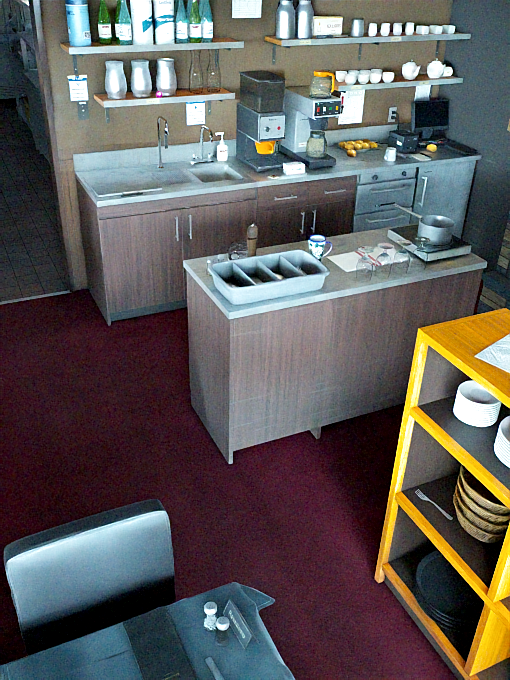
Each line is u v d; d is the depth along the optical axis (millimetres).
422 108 5408
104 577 1917
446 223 3659
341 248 3656
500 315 2344
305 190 4787
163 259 4573
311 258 3310
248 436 3450
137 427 3725
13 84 9928
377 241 3754
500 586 2152
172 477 3394
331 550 3021
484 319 2316
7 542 3009
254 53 4796
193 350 3658
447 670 2543
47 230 6077
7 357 4287
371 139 5546
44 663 1718
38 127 7499
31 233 6008
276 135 4668
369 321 3420
